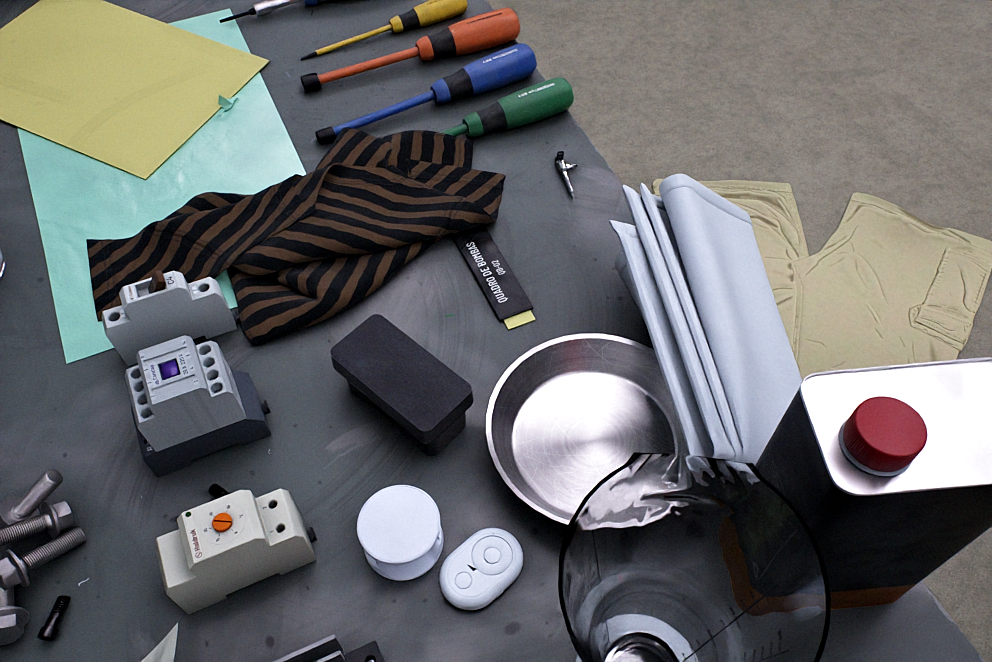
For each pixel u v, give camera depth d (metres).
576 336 0.616
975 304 1.721
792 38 2.220
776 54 2.184
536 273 0.694
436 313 0.672
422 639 0.529
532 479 0.579
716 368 0.550
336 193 0.719
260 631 0.533
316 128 0.794
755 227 1.844
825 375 0.414
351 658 0.492
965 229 1.843
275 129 0.792
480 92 0.813
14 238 0.718
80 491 0.587
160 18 0.888
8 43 0.859
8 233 0.721
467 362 0.645
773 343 0.600
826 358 1.651
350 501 0.581
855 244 1.815
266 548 0.513
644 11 2.291
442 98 0.798
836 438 0.394
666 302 0.564
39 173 0.760
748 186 1.914
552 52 2.196
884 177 1.933
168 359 0.546
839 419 0.400
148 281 0.606
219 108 0.806
